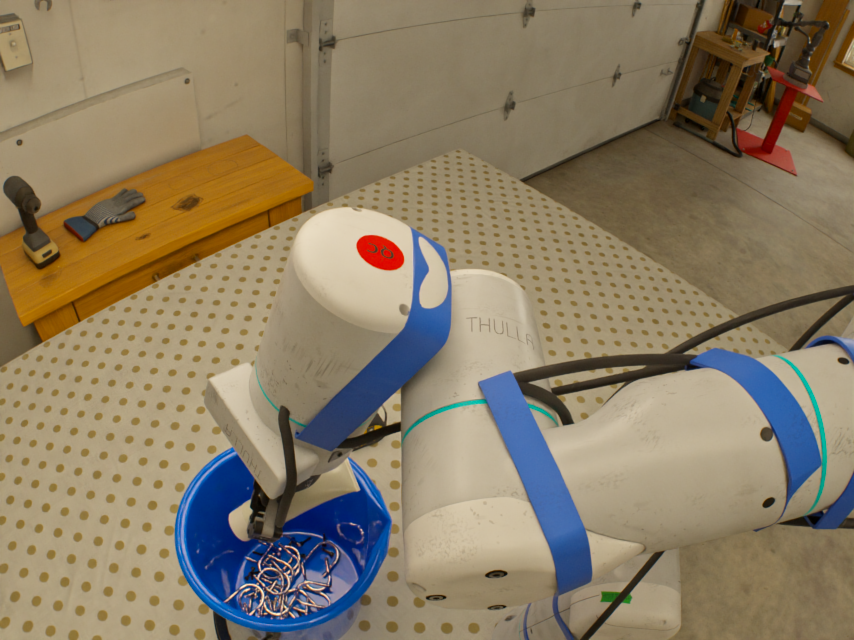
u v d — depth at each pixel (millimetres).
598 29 3056
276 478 362
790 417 265
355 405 346
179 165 1604
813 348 306
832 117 5457
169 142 1590
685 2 3685
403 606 850
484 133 2874
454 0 2133
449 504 275
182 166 1601
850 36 4852
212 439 1026
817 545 1862
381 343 310
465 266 1483
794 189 4163
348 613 709
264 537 472
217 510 742
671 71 4239
